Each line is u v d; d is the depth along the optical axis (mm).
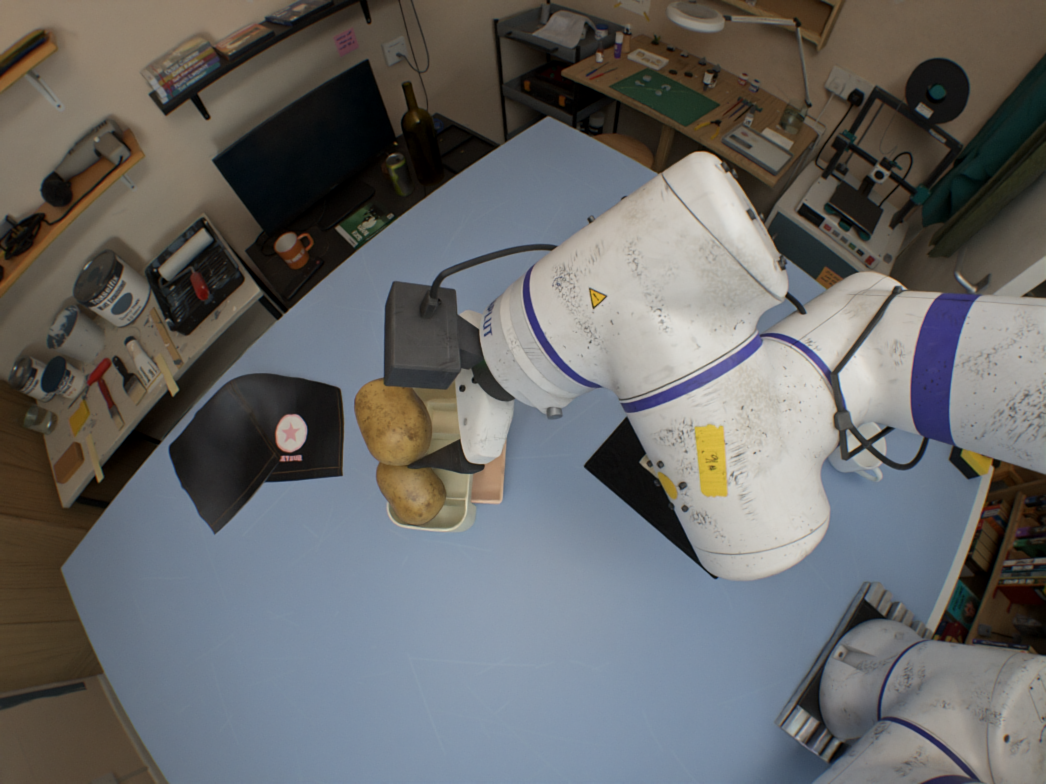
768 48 1086
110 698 1051
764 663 526
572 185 873
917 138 932
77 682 981
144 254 1013
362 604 579
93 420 831
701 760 475
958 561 553
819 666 503
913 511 594
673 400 229
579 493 637
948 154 765
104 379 877
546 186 873
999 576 887
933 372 188
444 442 610
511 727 509
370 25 1080
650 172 889
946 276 752
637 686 527
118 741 949
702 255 196
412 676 538
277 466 651
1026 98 500
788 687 507
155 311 944
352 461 662
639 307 225
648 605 572
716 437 223
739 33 1113
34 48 417
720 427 221
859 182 1122
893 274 1201
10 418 741
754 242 185
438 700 525
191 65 682
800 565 578
